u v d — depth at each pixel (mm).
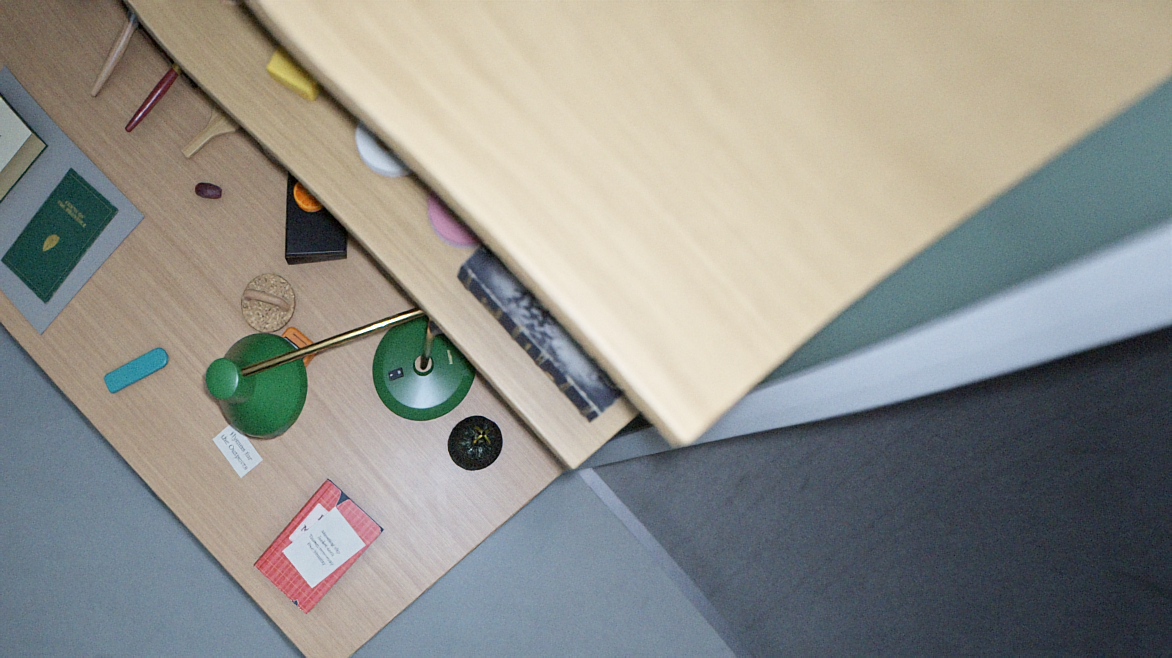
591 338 391
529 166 379
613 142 368
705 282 372
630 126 365
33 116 1194
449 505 1182
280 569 1225
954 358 448
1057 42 344
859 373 508
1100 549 1783
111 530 2266
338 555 1199
